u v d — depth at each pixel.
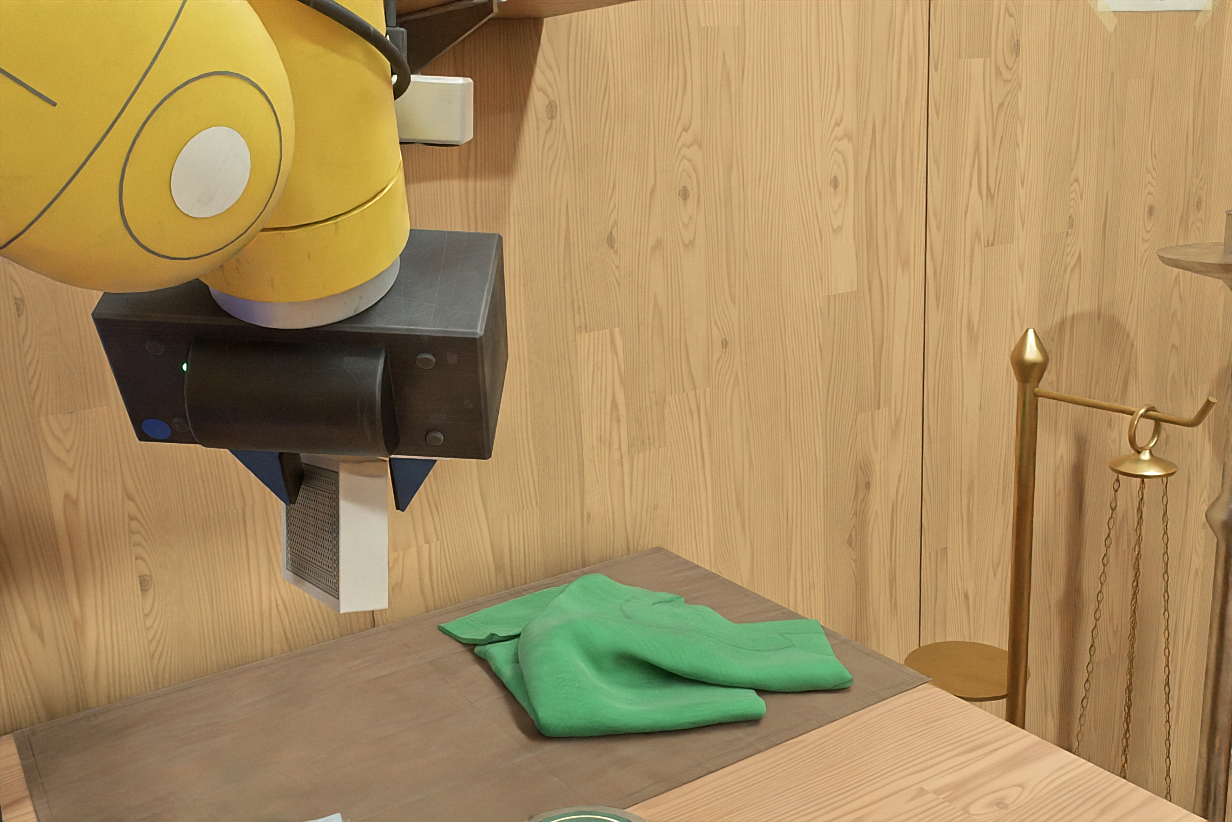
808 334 1.101
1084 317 1.323
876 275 1.134
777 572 1.136
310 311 0.382
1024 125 1.210
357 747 0.723
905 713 0.731
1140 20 1.280
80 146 0.223
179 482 0.809
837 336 1.121
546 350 0.949
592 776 0.678
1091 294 1.323
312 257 0.362
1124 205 1.325
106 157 0.228
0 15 0.199
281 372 0.389
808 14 1.031
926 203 1.155
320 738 0.736
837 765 0.678
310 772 0.698
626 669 0.766
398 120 0.459
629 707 0.724
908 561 1.237
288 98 0.267
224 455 0.822
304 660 0.845
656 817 0.637
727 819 0.632
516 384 0.939
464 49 0.863
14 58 0.205
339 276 0.371
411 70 0.826
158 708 0.785
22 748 0.742
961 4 1.129
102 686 0.806
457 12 0.751
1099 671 1.473
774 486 1.113
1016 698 1.056
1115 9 1.253
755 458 1.093
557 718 0.711
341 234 0.362
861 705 0.742
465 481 0.931
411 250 0.419
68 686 0.794
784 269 1.070
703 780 0.670
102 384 0.770
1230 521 1.175
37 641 0.777
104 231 0.239
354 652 0.853
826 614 1.184
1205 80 1.365
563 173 0.927
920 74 1.117
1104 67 1.262
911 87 1.114
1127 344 1.377
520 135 0.901
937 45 1.122
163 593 0.817
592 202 0.947
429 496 0.916
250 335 0.393
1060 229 1.272
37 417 0.752
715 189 1.011
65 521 0.773
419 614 0.930
